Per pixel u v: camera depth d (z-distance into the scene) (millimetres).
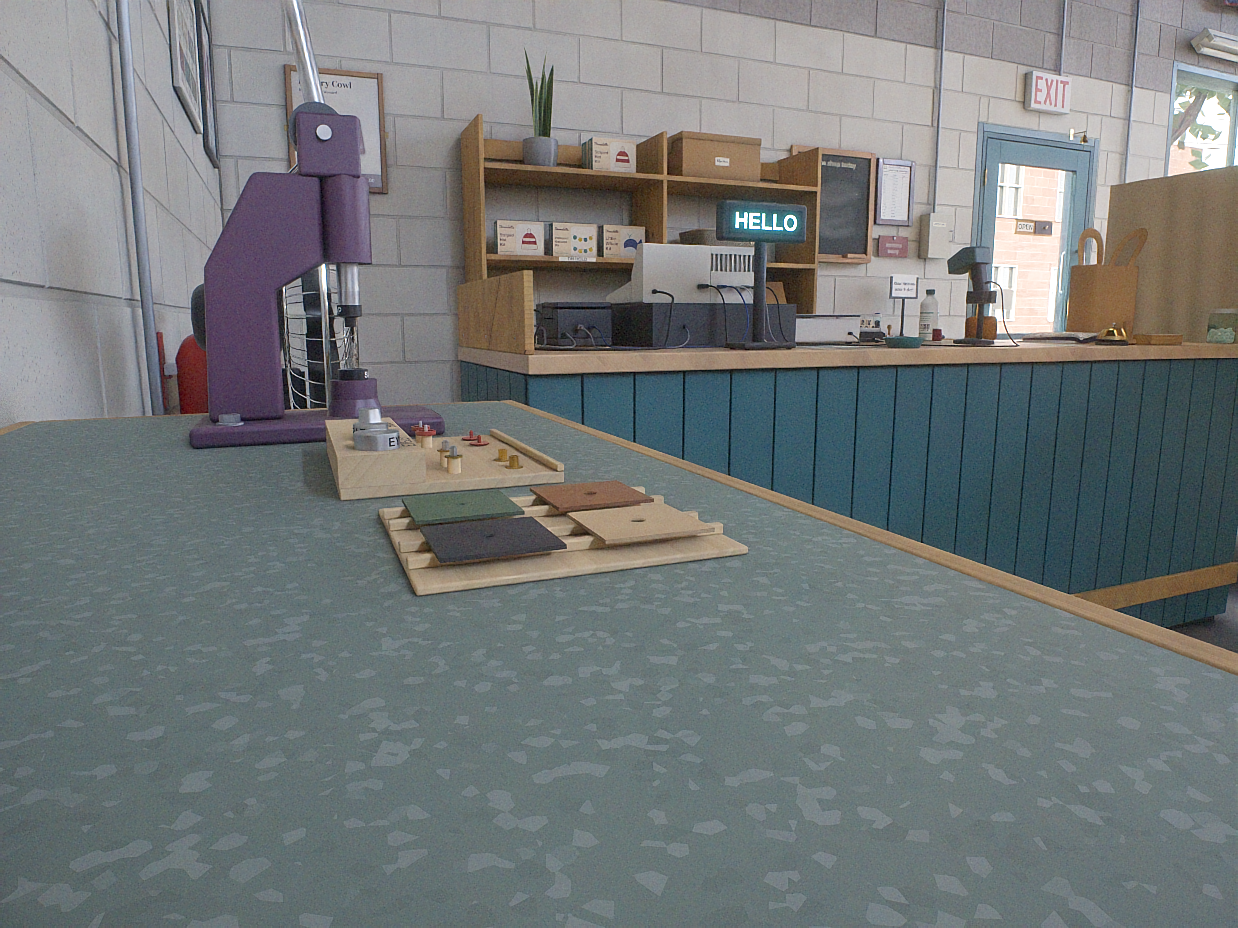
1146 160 4921
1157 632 207
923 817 131
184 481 414
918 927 106
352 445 397
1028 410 2076
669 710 168
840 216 4107
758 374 1738
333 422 489
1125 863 118
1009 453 2069
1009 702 170
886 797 136
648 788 140
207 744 154
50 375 783
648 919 108
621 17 3516
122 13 1147
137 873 116
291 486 400
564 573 255
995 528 2095
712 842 125
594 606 230
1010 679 181
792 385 1776
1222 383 2374
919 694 174
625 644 203
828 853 122
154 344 1238
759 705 170
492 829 128
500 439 515
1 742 153
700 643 203
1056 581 2224
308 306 1009
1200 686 176
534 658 195
